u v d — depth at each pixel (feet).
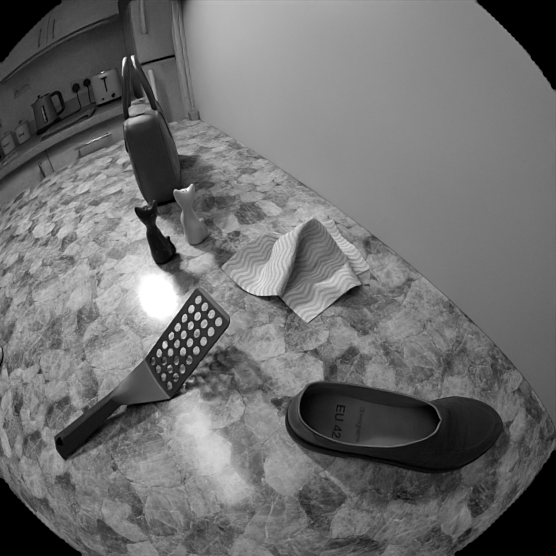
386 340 1.188
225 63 2.187
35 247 1.801
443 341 1.151
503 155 0.744
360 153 1.448
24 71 2.799
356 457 0.803
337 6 0.969
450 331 1.181
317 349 1.185
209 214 1.877
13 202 2.509
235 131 2.683
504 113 0.643
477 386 0.971
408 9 0.690
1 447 0.701
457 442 0.709
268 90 1.878
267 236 1.534
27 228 2.019
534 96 0.452
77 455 0.834
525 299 0.864
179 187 1.977
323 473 0.835
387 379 1.064
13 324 1.289
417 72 0.889
